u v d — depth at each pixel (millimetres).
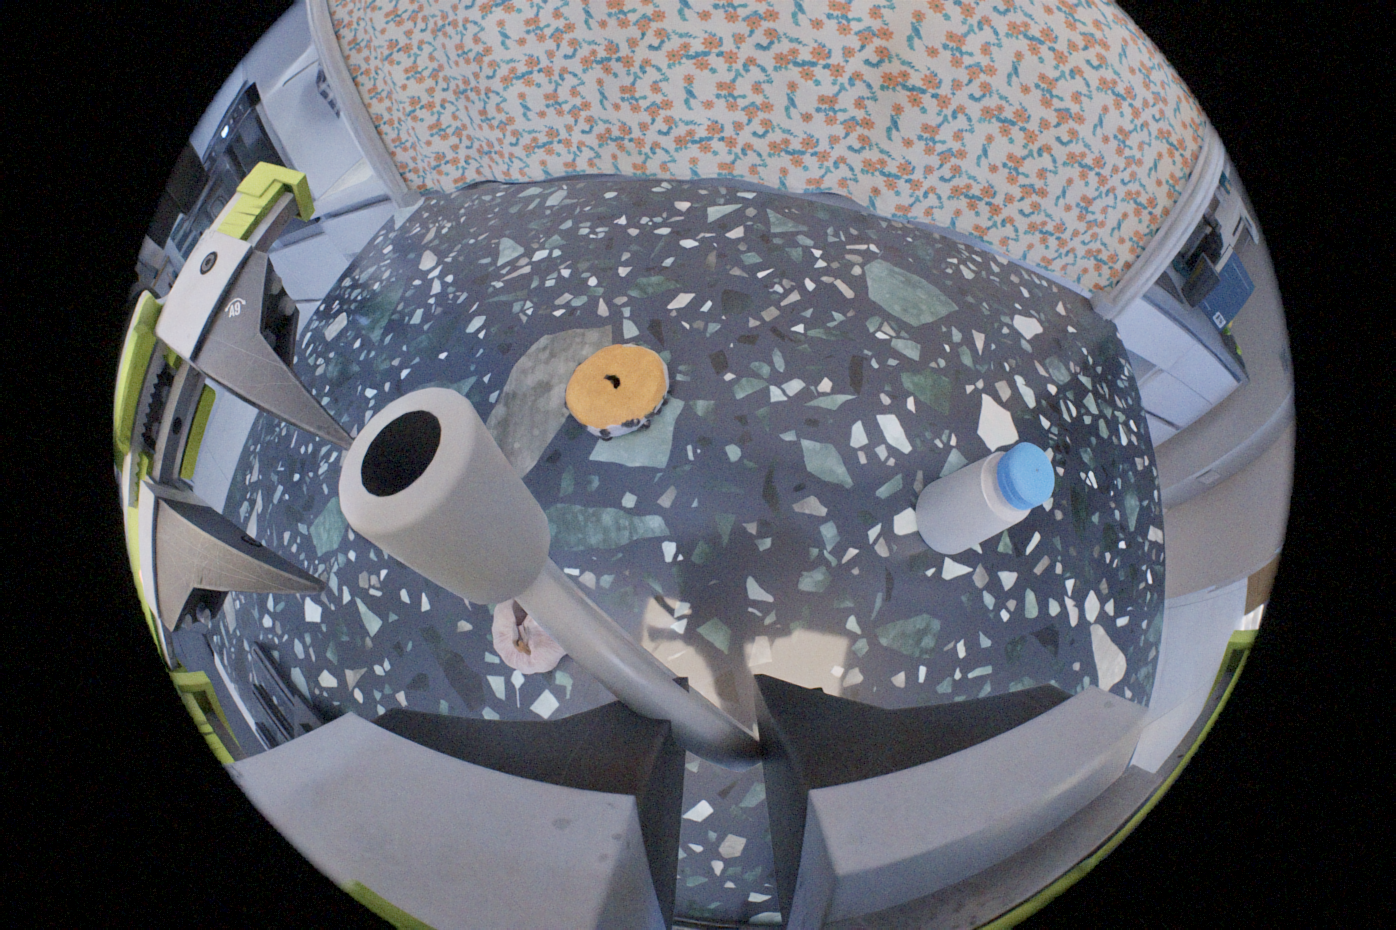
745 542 268
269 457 310
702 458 297
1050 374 321
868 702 211
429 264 433
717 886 144
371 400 337
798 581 254
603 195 465
